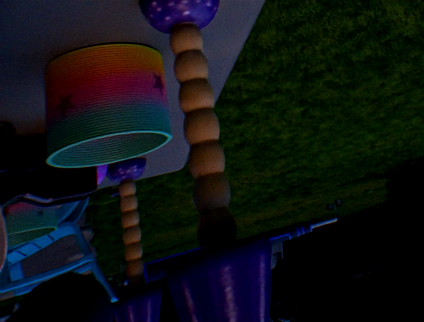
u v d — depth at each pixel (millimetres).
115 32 307
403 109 4669
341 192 10685
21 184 413
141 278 547
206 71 270
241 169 5098
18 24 271
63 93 304
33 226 471
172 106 458
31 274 8108
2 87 333
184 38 271
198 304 216
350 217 22035
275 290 19968
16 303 11937
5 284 3295
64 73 309
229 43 366
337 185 9105
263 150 4663
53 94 308
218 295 216
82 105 298
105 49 313
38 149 429
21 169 403
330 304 16638
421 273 8568
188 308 218
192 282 217
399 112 4666
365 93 3662
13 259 3718
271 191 7170
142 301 526
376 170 8455
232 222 241
